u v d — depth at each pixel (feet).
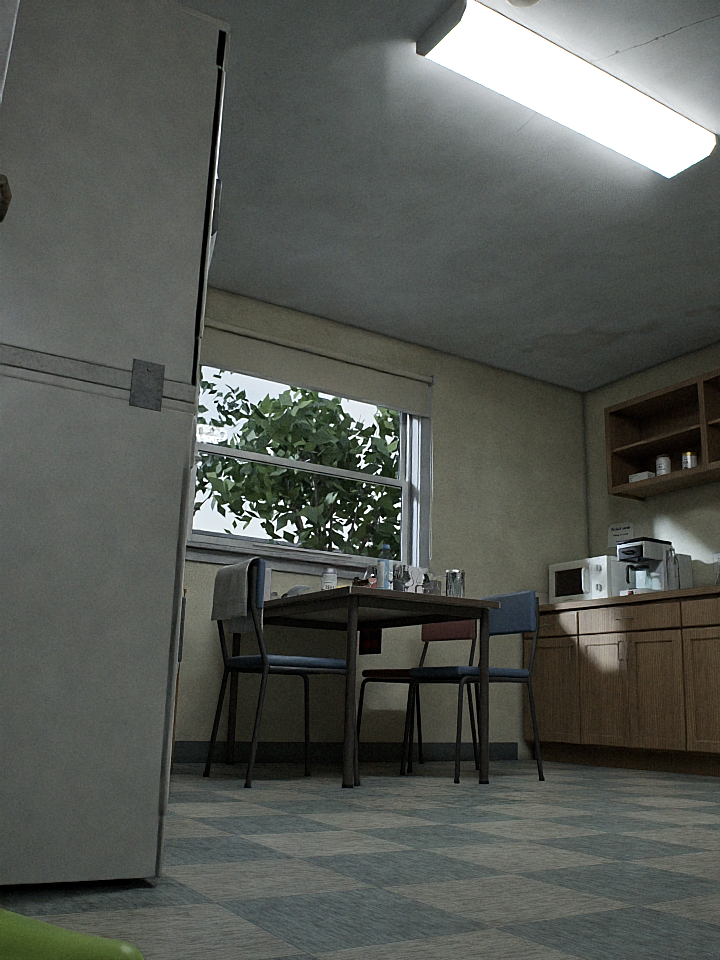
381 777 12.053
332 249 13.757
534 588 17.794
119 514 4.955
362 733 15.097
